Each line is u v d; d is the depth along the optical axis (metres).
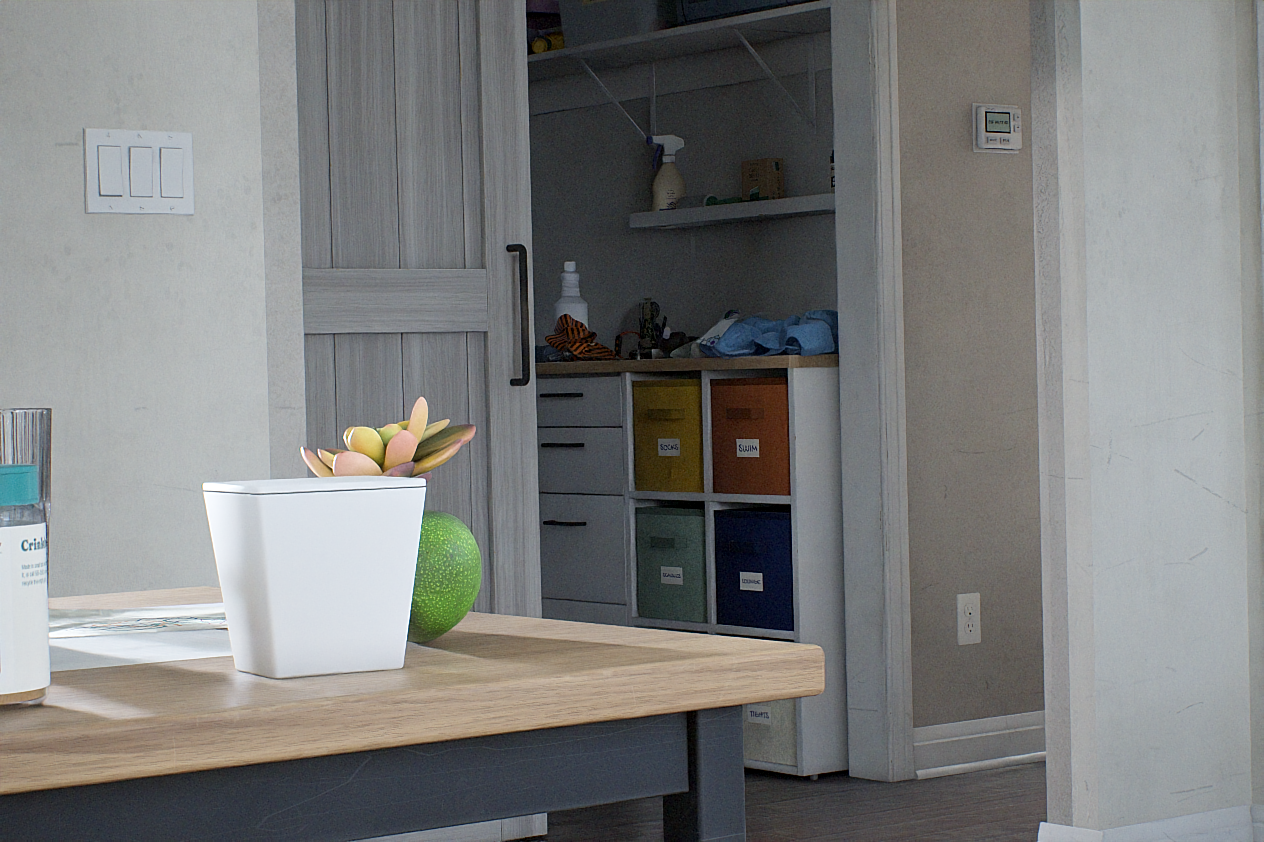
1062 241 4.671
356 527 1.400
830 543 6.066
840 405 6.068
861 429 6.008
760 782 6.018
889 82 5.969
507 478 5.281
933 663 6.065
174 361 3.708
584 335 6.737
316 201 5.040
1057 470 4.698
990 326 6.175
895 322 5.978
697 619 6.310
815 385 6.039
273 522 1.377
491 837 5.258
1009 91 6.212
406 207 5.160
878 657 5.988
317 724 1.296
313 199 5.036
